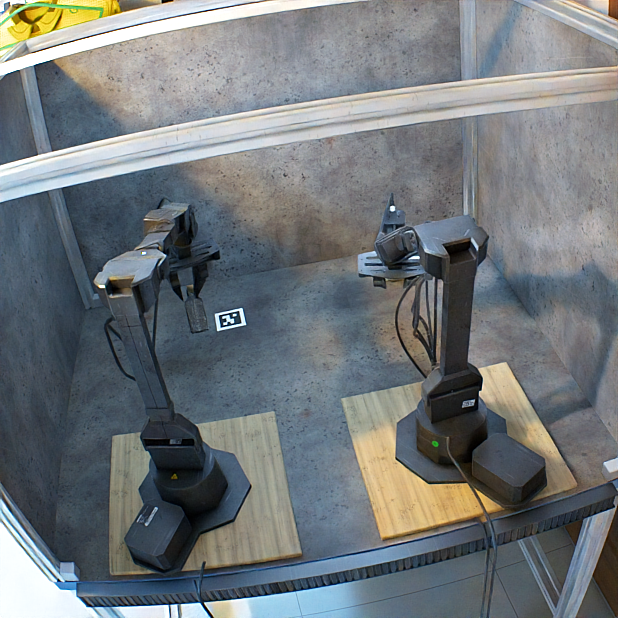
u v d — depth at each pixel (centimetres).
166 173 151.7
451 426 110.9
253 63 144.9
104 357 143.0
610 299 111.4
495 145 154.2
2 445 87.7
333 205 168.0
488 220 169.1
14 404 98.1
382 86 155.9
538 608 166.4
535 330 146.3
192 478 101.6
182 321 154.6
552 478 108.9
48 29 137.5
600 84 68.8
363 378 135.9
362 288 163.7
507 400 126.6
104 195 149.6
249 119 61.4
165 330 151.7
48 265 134.8
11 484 86.3
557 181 124.7
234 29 139.7
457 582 177.5
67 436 120.2
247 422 124.1
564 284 129.7
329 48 147.9
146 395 96.1
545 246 136.0
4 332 101.3
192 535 98.9
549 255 134.7
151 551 90.4
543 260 138.3
